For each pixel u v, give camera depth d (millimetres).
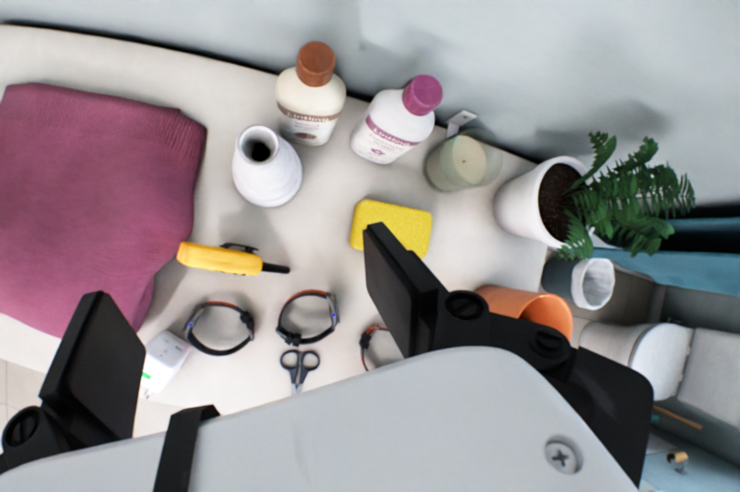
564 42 254
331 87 289
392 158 425
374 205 430
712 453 1151
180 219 372
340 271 460
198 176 413
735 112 238
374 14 288
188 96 404
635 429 53
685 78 232
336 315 420
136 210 339
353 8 285
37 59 349
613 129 366
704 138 303
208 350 405
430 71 366
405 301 85
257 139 304
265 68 442
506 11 241
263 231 435
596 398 61
